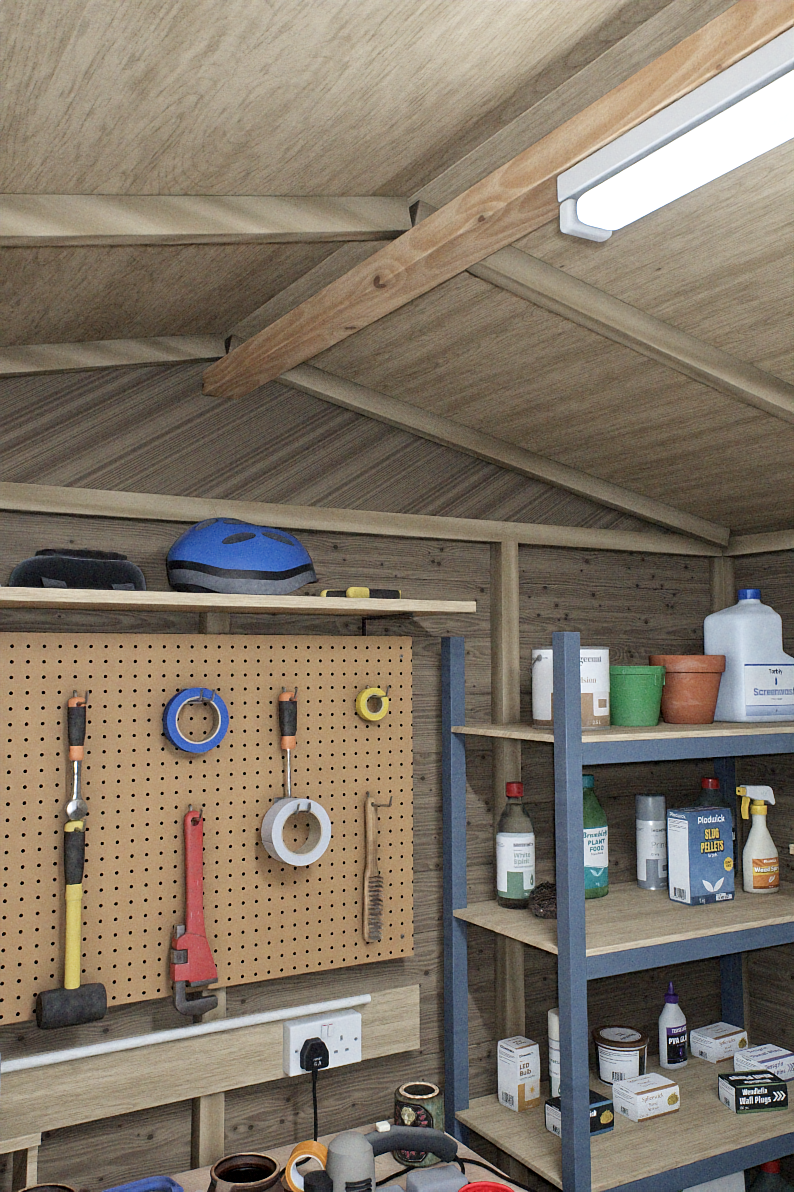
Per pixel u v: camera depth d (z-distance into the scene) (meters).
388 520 2.154
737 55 0.886
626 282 1.519
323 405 2.147
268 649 1.980
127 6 0.829
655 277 1.491
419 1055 2.162
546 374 1.886
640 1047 2.219
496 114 1.183
